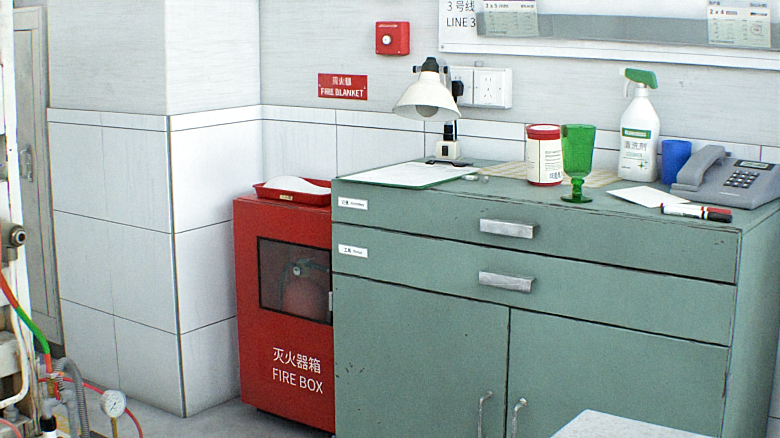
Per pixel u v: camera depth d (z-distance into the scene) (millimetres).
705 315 1728
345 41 2698
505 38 2381
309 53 2782
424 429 2167
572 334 1902
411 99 2156
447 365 2098
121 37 2696
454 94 2437
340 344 2273
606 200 1933
